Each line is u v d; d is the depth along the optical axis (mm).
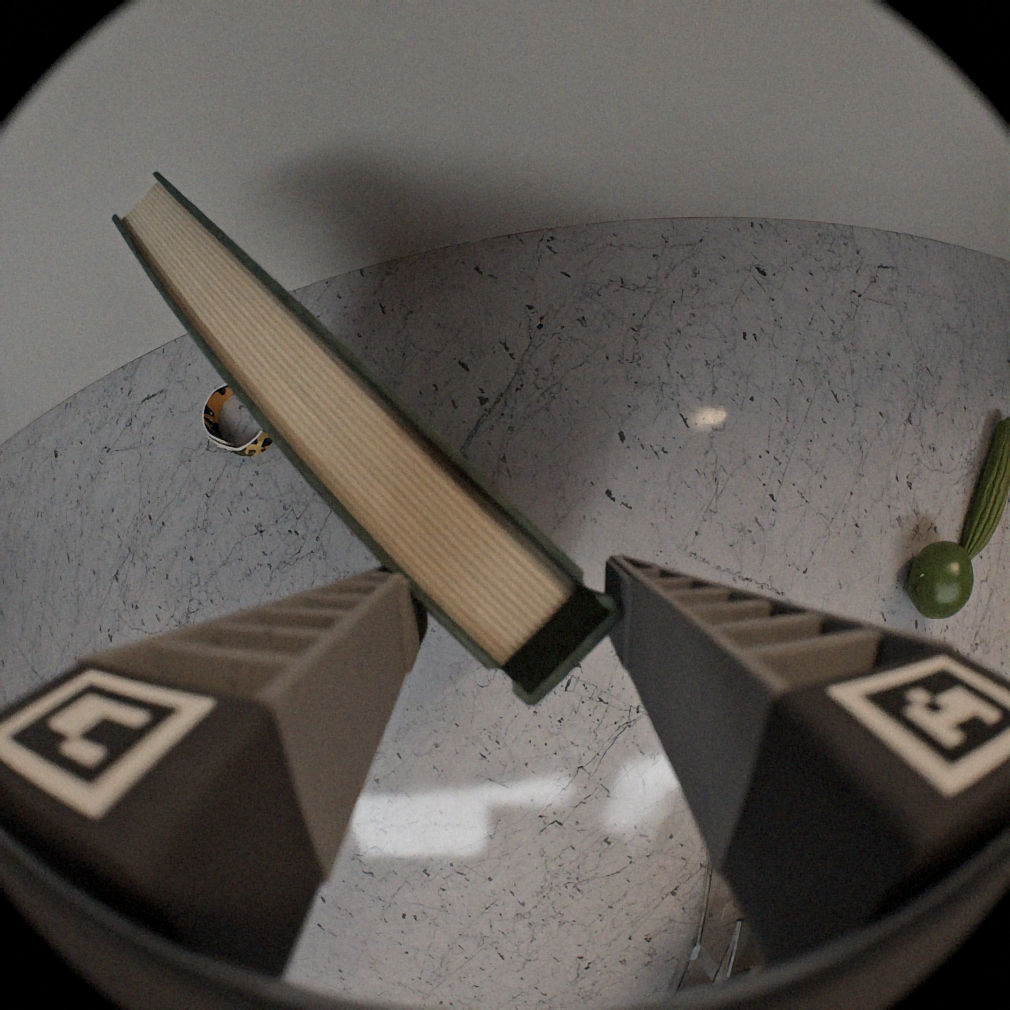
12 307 207
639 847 293
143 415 360
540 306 347
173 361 364
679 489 324
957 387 318
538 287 349
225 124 174
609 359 338
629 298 344
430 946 288
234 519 341
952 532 303
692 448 327
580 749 307
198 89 140
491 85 200
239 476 345
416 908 295
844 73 155
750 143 251
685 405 331
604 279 347
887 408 321
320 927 294
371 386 98
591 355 339
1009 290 325
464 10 142
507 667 89
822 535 313
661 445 329
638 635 83
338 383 101
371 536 94
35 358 282
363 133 219
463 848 301
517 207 322
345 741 53
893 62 124
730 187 307
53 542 354
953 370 320
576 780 304
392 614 81
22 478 369
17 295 200
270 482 343
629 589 87
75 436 366
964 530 297
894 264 337
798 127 224
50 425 372
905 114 171
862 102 177
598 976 275
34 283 203
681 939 276
